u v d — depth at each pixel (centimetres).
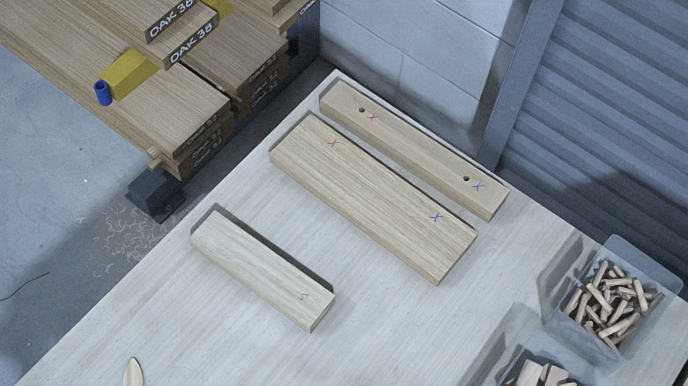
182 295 97.4
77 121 205.4
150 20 148.9
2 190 194.9
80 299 182.4
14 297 181.9
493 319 97.6
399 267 100.4
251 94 191.6
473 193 102.5
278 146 105.6
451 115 198.5
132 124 179.8
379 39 195.5
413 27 183.4
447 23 174.6
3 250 187.4
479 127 194.4
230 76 186.5
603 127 155.0
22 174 197.3
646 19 130.7
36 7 194.1
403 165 106.9
